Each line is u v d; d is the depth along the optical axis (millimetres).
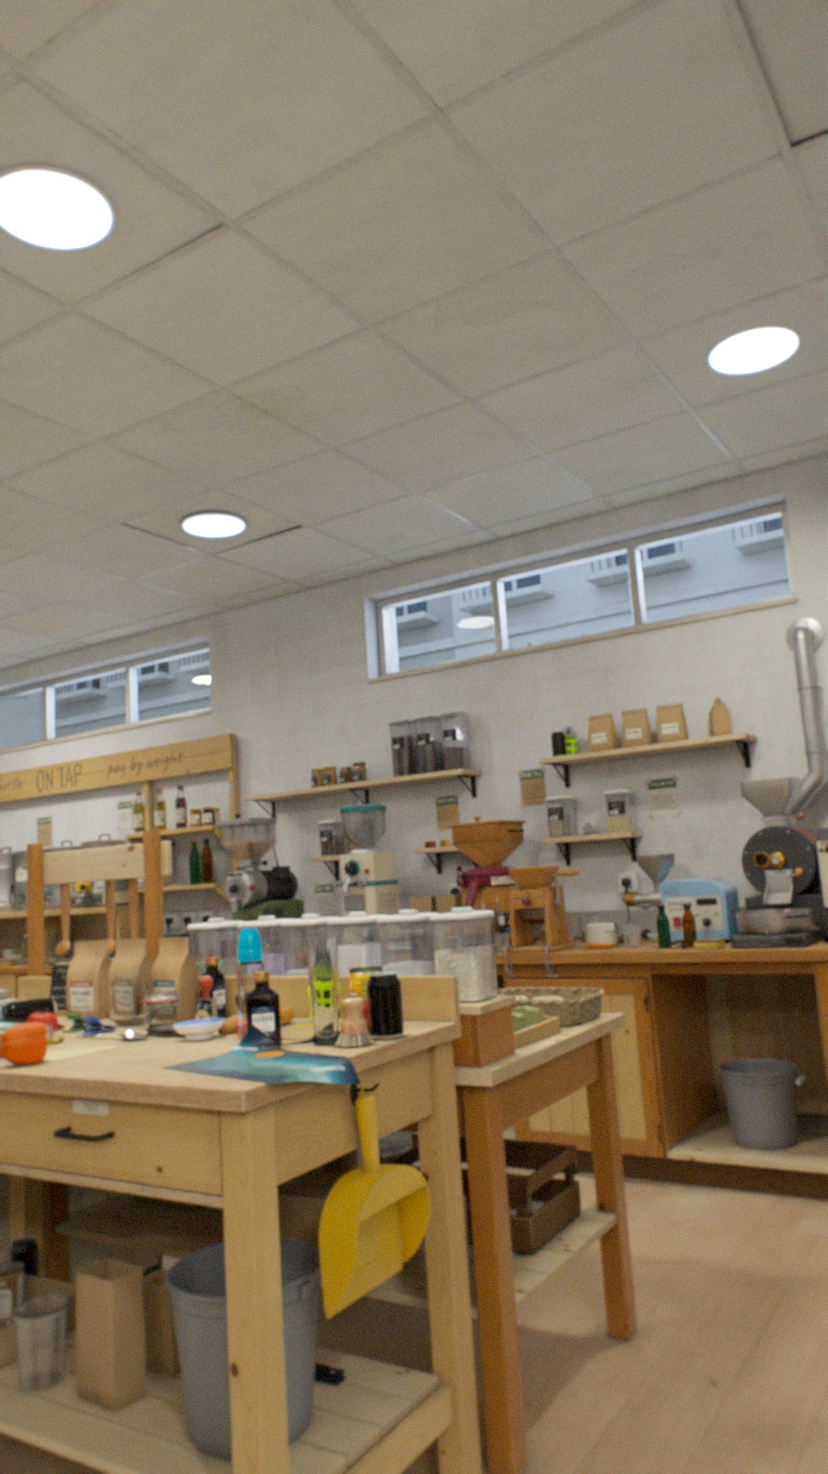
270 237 2525
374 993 1857
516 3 1889
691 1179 3613
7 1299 2265
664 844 4387
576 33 1966
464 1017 2065
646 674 4497
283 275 2688
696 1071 3998
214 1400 1683
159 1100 1571
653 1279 2822
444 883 4966
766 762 4184
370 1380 1907
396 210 2454
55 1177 1734
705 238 2649
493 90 2094
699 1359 2358
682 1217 3290
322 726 5462
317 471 3993
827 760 4056
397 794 5161
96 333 2906
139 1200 2879
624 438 3874
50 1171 1742
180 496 4154
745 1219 3234
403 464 3980
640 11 1923
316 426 3595
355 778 5130
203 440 3648
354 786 5078
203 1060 1755
